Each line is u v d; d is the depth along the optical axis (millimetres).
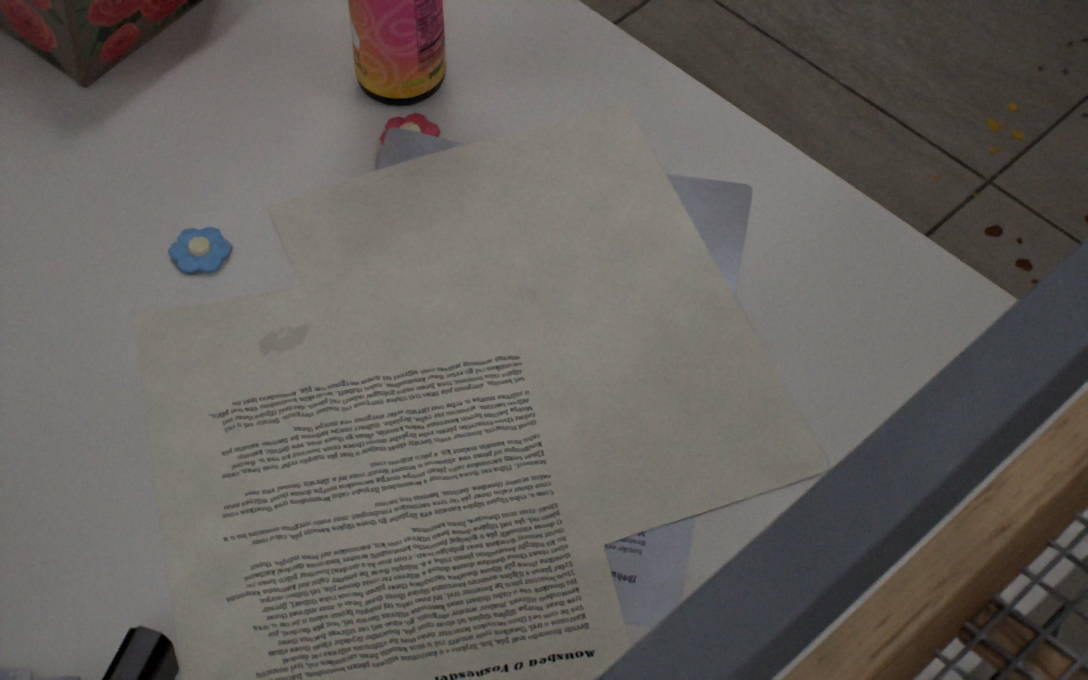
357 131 1389
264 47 1432
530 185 1361
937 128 2625
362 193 1357
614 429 1255
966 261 2507
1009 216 2545
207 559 1205
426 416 1260
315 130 1390
